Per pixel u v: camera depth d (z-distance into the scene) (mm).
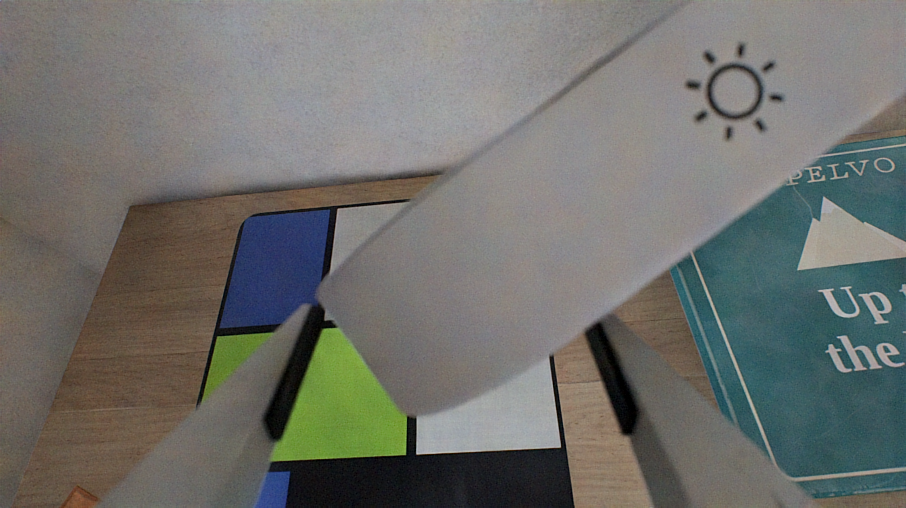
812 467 312
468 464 381
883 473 305
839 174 421
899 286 365
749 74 71
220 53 416
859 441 316
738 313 369
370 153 535
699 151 71
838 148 435
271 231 525
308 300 475
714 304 375
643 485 361
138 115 475
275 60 424
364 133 507
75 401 451
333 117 486
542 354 72
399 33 405
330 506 378
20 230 643
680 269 394
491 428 393
